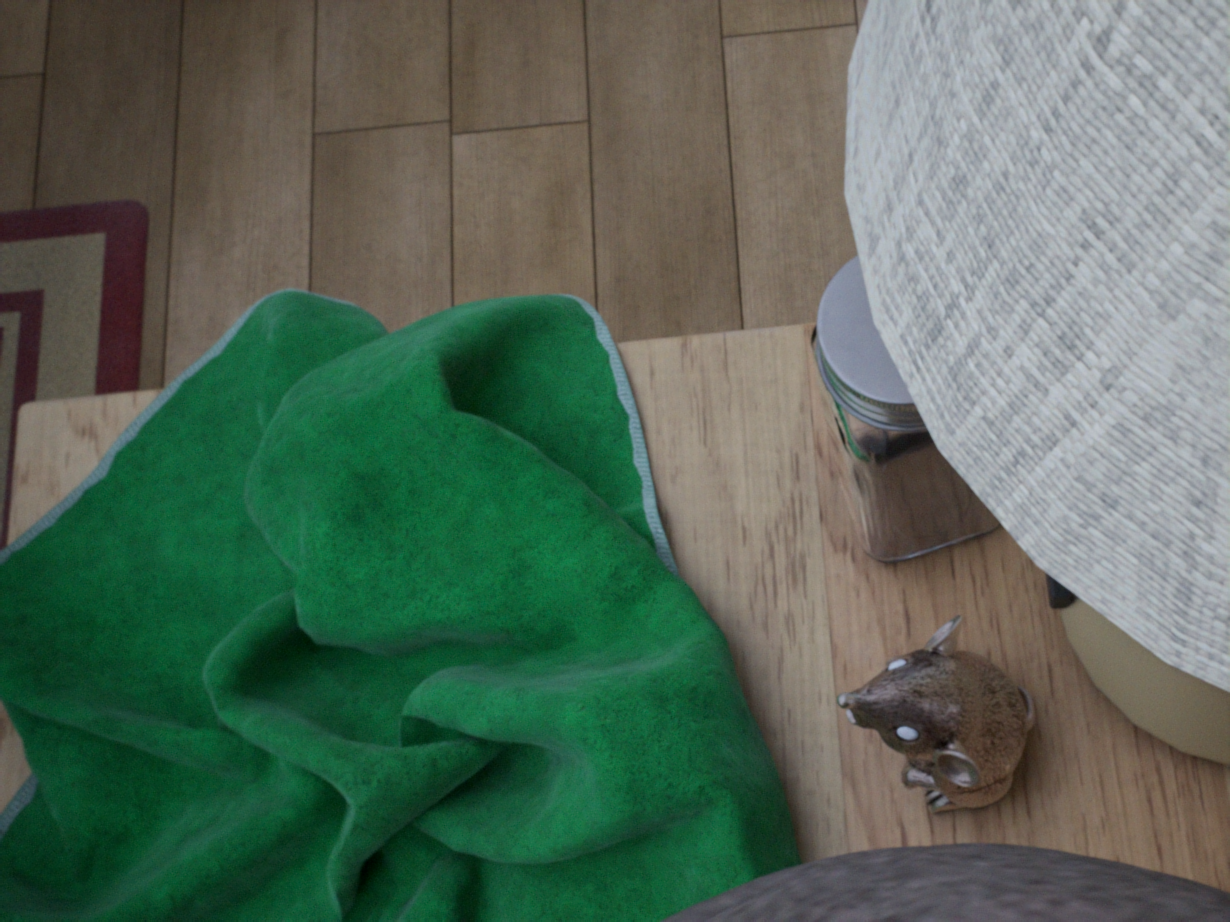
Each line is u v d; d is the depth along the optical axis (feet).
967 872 0.840
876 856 0.896
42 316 4.647
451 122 4.849
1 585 1.548
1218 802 1.520
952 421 0.782
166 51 4.945
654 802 1.396
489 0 4.975
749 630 1.584
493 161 4.795
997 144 0.657
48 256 4.708
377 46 4.932
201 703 1.564
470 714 1.438
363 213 4.750
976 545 1.606
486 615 1.515
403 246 4.713
